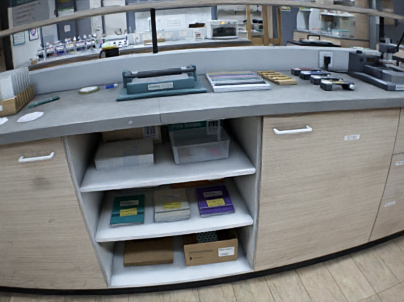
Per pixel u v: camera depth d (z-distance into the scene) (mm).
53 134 896
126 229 1196
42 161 945
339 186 1183
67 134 904
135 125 929
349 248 1458
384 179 1220
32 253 1095
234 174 1112
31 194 987
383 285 1226
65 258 1126
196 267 1359
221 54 1410
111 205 1356
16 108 1059
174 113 933
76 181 1017
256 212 1188
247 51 1422
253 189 1175
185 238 1549
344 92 1088
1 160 916
